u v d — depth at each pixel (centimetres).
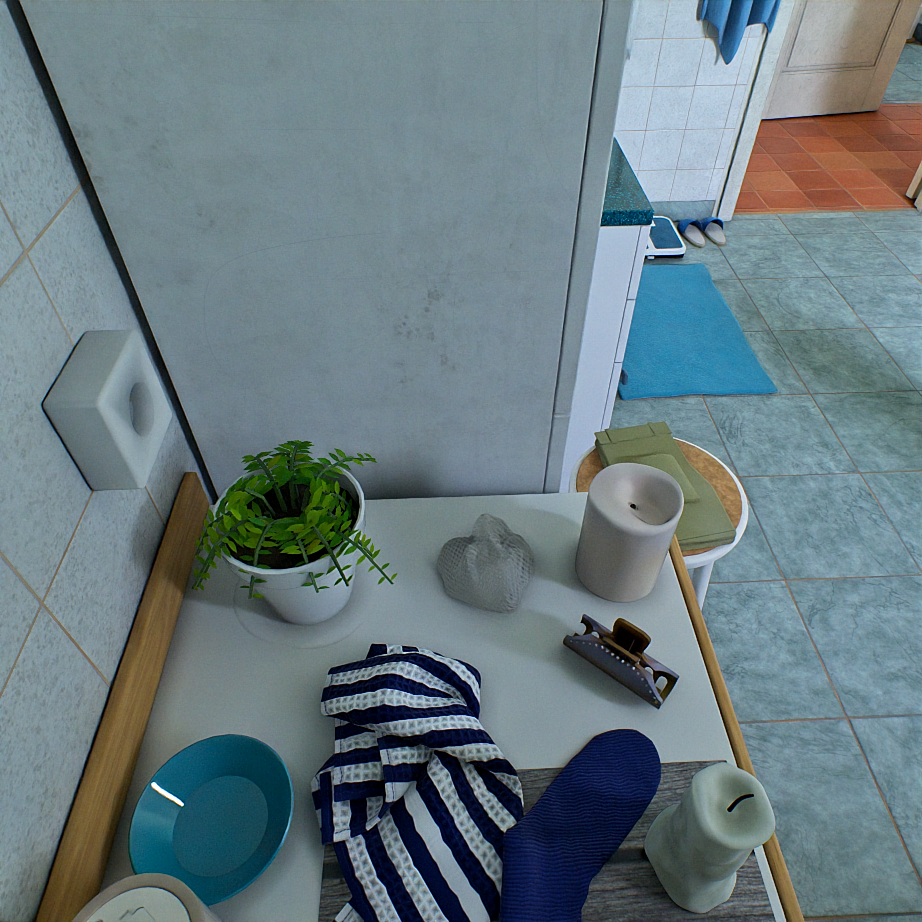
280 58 42.0
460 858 44.0
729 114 254.2
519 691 53.8
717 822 37.2
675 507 54.5
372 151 46.3
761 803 37.3
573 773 48.9
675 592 60.2
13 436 39.1
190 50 41.5
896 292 245.1
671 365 214.5
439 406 63.2
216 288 53.3
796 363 216.3
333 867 45.2
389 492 71.5
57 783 42.3
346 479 55.8
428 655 52.0
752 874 44.8
